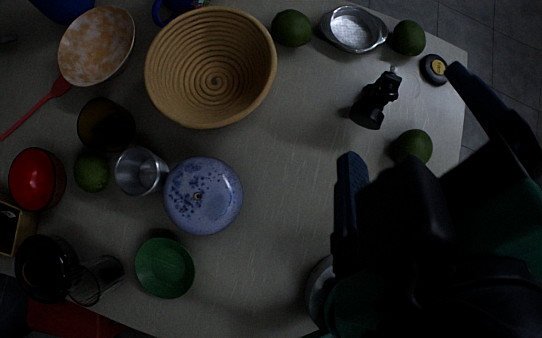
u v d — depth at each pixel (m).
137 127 0.460
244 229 0.461
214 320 0.450
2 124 0.444
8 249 0.399
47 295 0.359
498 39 1.319
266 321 0.455
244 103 0.422
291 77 0.478
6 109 0.446
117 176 0.384
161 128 0.462
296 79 0.478
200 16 0.394
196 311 0.450
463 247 0.067
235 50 0.452
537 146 0.076
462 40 1.301
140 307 0.444
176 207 0.378
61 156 0.449
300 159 0.472
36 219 0.431
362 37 0.488
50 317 0.699
